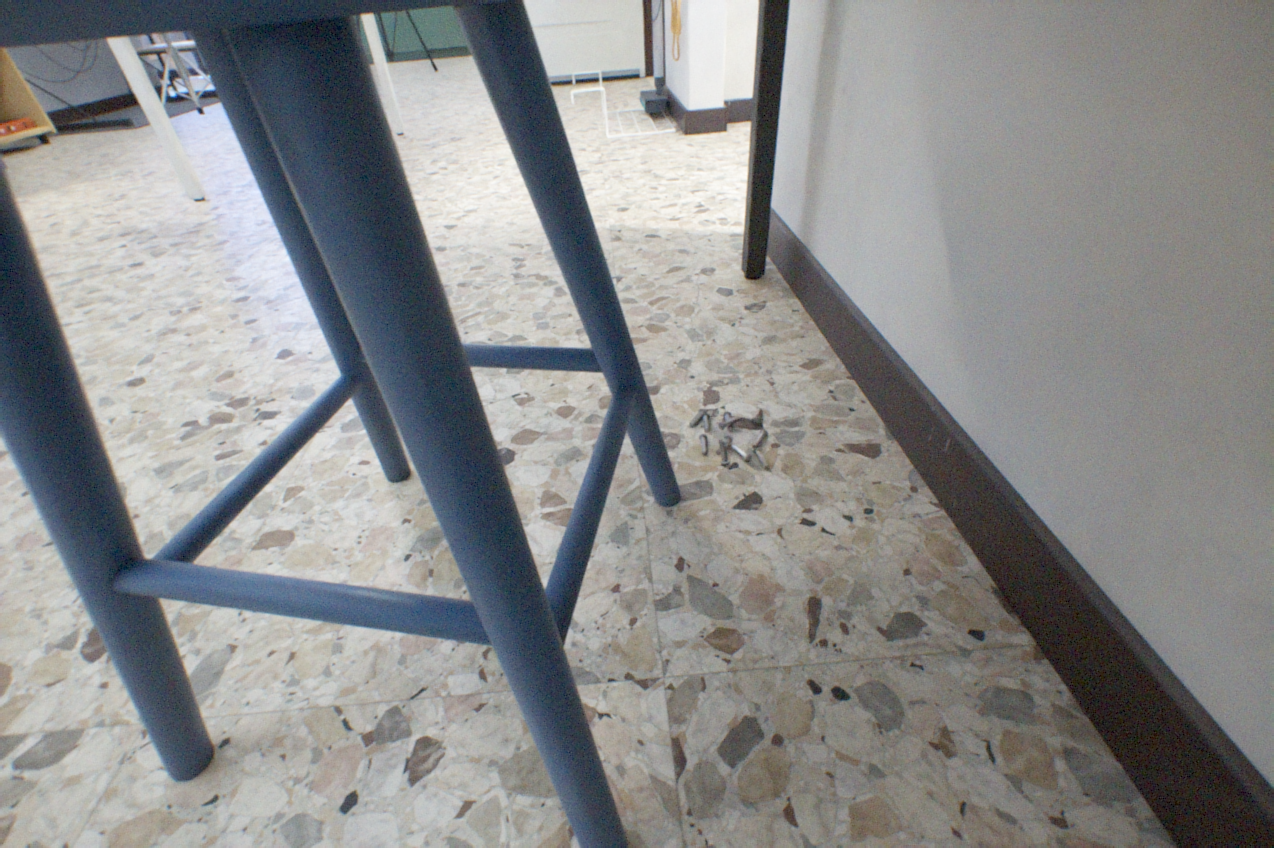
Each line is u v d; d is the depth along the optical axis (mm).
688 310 913
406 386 199
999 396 472
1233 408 293
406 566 540
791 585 493
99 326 1025
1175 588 333
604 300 399
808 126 839
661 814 365
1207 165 295
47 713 448
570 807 312
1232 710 307
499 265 1121
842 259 760
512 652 257
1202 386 308
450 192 1567
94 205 1733
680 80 1980
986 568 490
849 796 365
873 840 346
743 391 726
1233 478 296
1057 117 388
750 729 402
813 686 423
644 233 1205
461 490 219
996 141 449
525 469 637
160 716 363
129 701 451
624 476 617
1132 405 350
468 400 212
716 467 618
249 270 1197
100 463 283
